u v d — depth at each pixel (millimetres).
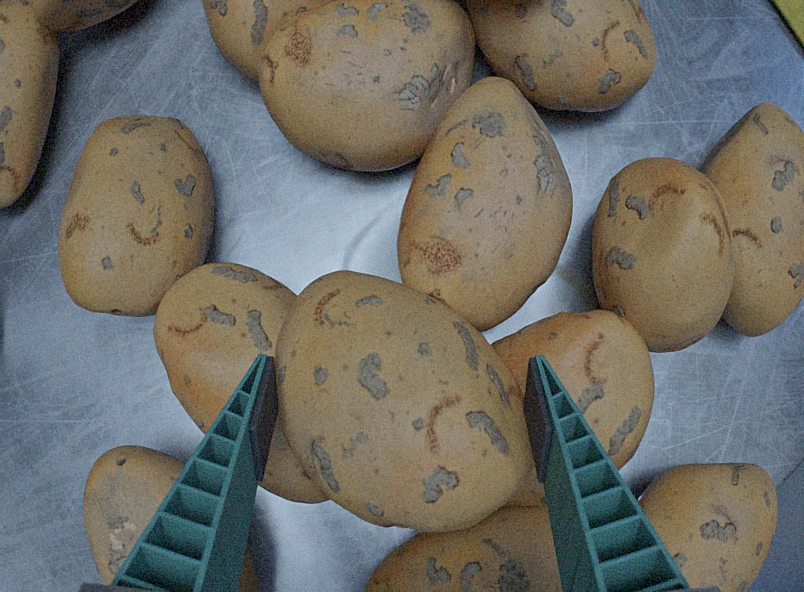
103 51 315
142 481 228
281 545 286
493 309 251
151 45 315
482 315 252
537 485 234
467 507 193
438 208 246
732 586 219
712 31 311
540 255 248
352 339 199
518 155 245
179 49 314
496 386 206
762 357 291
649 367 225
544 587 222
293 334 210
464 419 190
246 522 172
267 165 306
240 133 308
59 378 296
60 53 316
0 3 269
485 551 231
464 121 252
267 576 284
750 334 266
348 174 304
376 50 250
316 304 213
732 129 276
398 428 187
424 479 187
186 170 258
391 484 188
